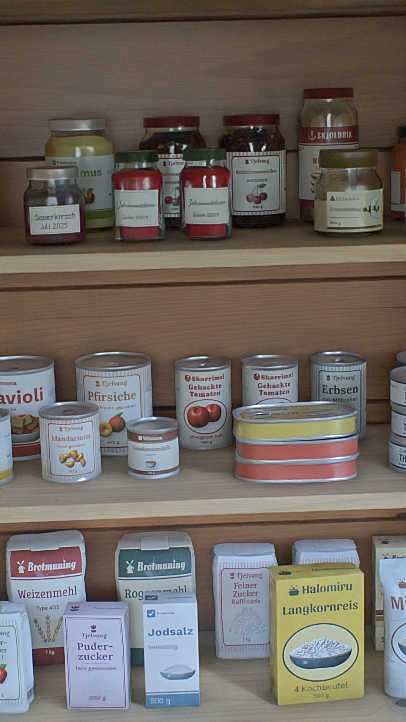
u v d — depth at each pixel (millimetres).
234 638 1731
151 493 1494
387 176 1705
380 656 1735
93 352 1740
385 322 1748
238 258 1409
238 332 1742
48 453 1543
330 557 1705
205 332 1741
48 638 1724
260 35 1658
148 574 1697
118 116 1673
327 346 1752
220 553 1713
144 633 1586
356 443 1528
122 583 1698
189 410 1661
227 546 1737
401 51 1670
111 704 1604
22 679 1594
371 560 1822
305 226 1608
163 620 1583
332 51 1667
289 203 1707
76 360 1672
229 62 1664
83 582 1730
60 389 1750
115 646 1587
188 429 1668
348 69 1672
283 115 1682
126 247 1444
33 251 1429
